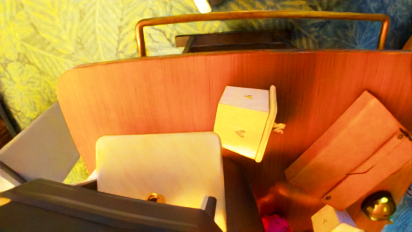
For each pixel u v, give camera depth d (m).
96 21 1.169
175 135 0.172
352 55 0.350
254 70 0.370
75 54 1.262
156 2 1.125
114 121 0.423
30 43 1.222
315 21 1.150
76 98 0.400
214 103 0.401
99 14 1.151
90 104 0.405
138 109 0.409
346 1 1.085
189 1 1.123
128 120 0.421
